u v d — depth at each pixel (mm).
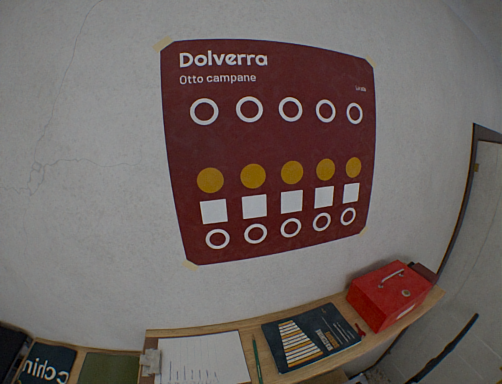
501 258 387
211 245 374
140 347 436
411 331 874
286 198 377
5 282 286
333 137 361
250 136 330
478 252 528
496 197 444
